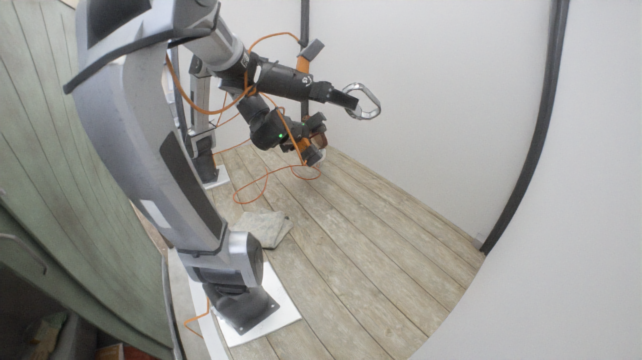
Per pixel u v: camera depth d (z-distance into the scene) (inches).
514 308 2.41
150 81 2.65
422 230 18.14
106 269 16.86
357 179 25.83
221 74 9.02
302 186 24.30
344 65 25.54
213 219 6.23
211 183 23.85
